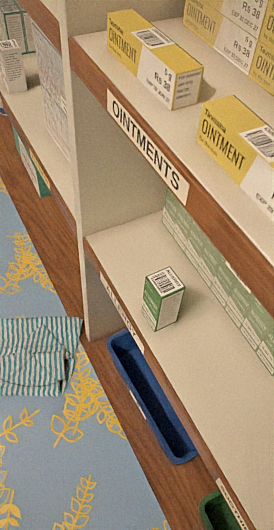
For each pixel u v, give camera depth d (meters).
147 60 0.282
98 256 0.509
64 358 0.715
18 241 0.882
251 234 0.217
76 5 0.322
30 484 0.609
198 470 0.634
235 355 0.439
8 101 0.697
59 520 0.584
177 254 0.517
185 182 0.246
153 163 0.275
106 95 0.306
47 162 0.609
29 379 0.690
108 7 0.335
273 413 0.404
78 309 0.793
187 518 0.595
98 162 0.449
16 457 0.630
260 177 0.219
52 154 0.620
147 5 0.349
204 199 0.234
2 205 0.943
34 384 0.687
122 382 0.711
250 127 0.229
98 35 0.340
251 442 0.387
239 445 0.384
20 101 0.699
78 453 0.637
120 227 0.539
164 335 0.449
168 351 0.438
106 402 0.687
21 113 0.678
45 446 0.641
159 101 0.287
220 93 0.297
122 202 0.515
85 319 0.707
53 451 0.637
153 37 0.287
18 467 0.622
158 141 0.260
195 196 0.242
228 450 0.381
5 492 0.601
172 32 0.350
